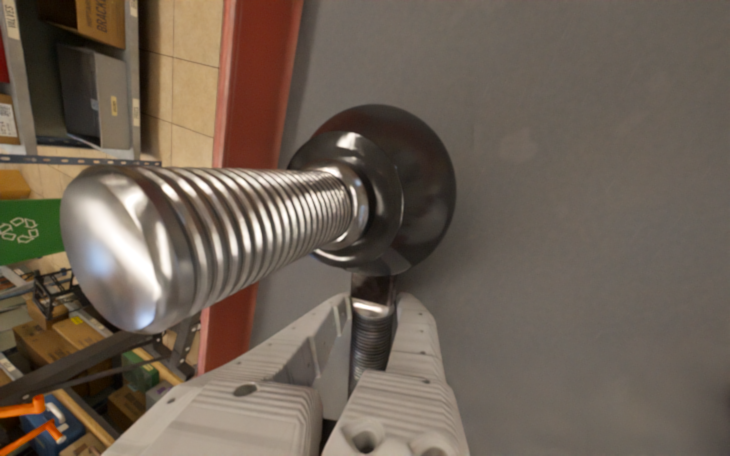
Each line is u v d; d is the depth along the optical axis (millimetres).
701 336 83
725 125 71
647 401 92
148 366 1605
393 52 99
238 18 90
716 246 77
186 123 1232
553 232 92
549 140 86
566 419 104
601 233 87
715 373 83
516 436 113
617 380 94
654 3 71
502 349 108
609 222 85
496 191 96
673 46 71
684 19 70
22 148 931
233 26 90
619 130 79
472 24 87
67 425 1254
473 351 112
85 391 1711
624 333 90
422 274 114
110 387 1912
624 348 91
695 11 69
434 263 111
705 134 73
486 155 94
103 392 1870
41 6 1030
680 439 91
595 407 99
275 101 120
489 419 117
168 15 1131
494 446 119
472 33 88
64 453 1168
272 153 130
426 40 94
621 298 88
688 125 74
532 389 106
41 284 1618
